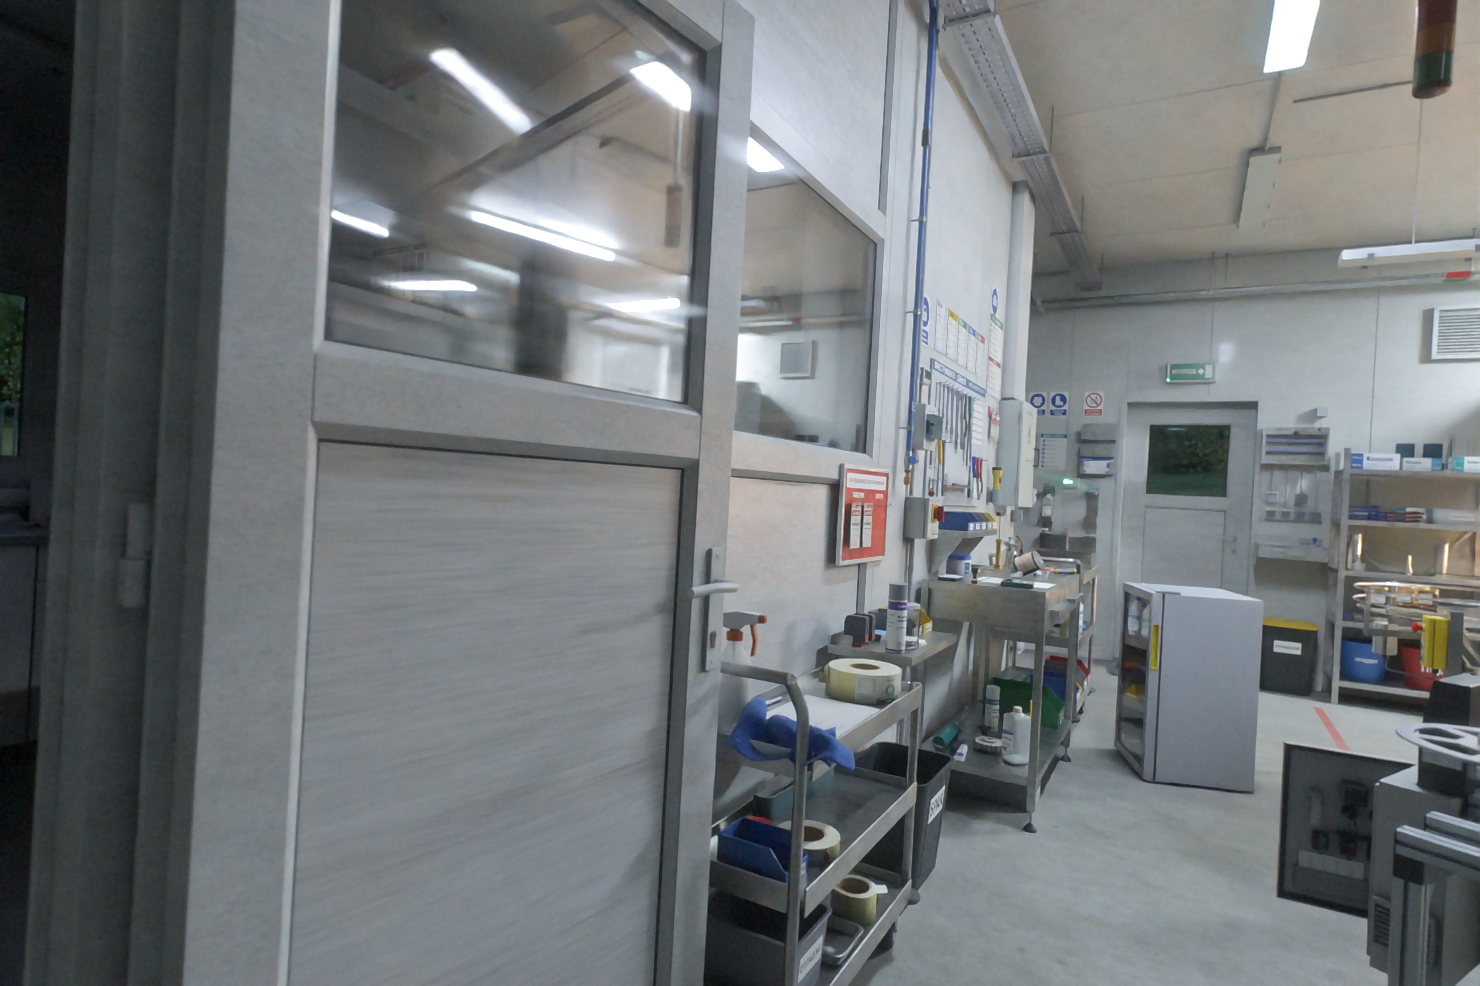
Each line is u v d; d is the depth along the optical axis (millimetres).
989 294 4023
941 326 3297
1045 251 6107
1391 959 1350
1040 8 3130
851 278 2693
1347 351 5643
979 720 3672
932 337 3207
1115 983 2030
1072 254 5433
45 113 3224
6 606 2957
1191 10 3095
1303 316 5776
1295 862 1859
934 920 2282
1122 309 6370
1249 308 5942
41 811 809
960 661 3868
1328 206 4949
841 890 1920
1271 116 3836
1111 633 6346
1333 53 3333
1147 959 2147
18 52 2652
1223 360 6016
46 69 2852
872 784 2129
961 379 3583
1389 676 5482
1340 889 1810
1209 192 4827
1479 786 1570
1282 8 2985
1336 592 5283
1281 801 1862
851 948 1791
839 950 1787
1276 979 2090
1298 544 5737
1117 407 6369
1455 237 5410
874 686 1964
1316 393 5726
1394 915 1349
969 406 3664
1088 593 6440
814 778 1504
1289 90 3636
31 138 3415
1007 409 4319
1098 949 2181
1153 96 3747
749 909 1790
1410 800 1564
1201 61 3439
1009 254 4374
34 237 3438
